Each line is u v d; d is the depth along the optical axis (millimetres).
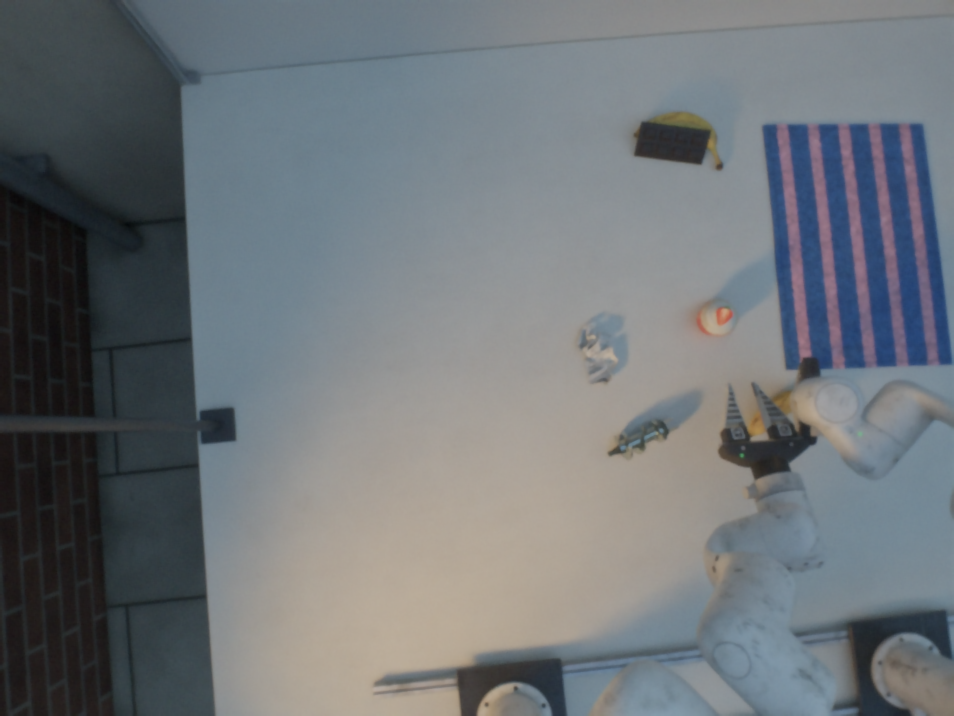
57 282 1887
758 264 1190
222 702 1090
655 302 1179
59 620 1714
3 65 1206
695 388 1162
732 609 652
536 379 1160
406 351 1163
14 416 607
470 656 1105
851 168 1209
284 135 1205
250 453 1138
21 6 1058
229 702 1091
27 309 1736
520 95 1220
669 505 1138
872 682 1083
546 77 1225
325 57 1205
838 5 1193
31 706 1561
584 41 1234
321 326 1165
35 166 1556
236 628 1105
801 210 1198
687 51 1235
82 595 1830
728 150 1214
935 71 1239
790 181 1204
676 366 1166
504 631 1110
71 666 1738
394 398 1153
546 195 1199
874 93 1232
